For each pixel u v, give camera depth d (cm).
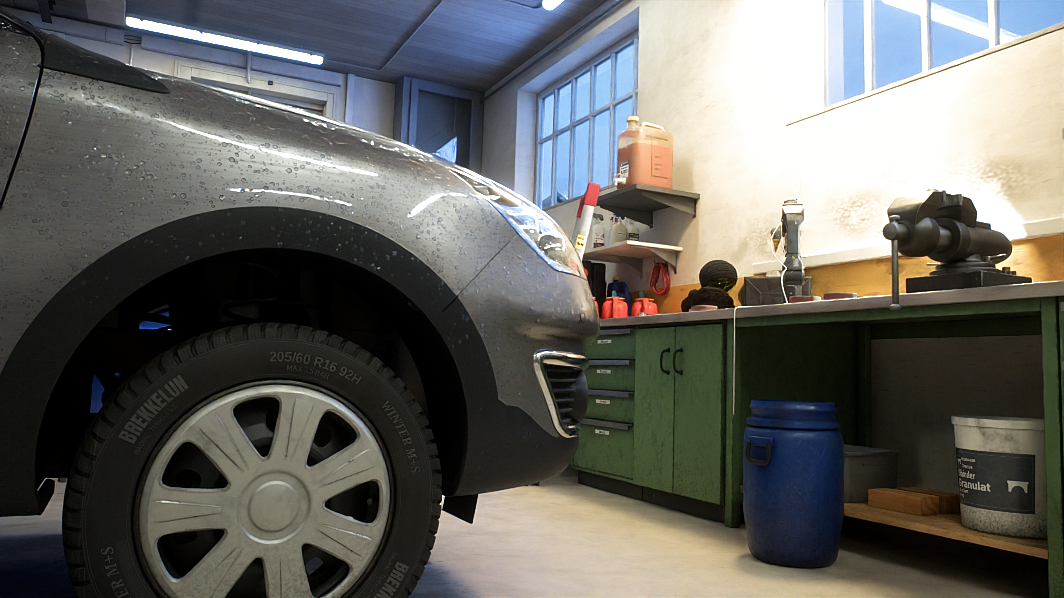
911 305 239.9
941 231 229.4
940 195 225.8
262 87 724.0
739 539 288.9
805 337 341.8
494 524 302.1
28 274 120.7
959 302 226.1
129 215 127.3
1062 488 202.3
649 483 356.8
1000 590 227.5
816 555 245.7
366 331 180.7
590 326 179.8
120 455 126.0
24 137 133.9
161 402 129.3
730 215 453.7
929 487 329.4
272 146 140.7
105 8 609.2
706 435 324.5
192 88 141.1
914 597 217.3
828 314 274.5
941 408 327.3
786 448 248.5
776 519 248.0
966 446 236.9
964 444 237.8
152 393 128.9
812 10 435.2
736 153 453.0
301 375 140.3
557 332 172.8
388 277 145.1
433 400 173.9
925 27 370.9
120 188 127.9
